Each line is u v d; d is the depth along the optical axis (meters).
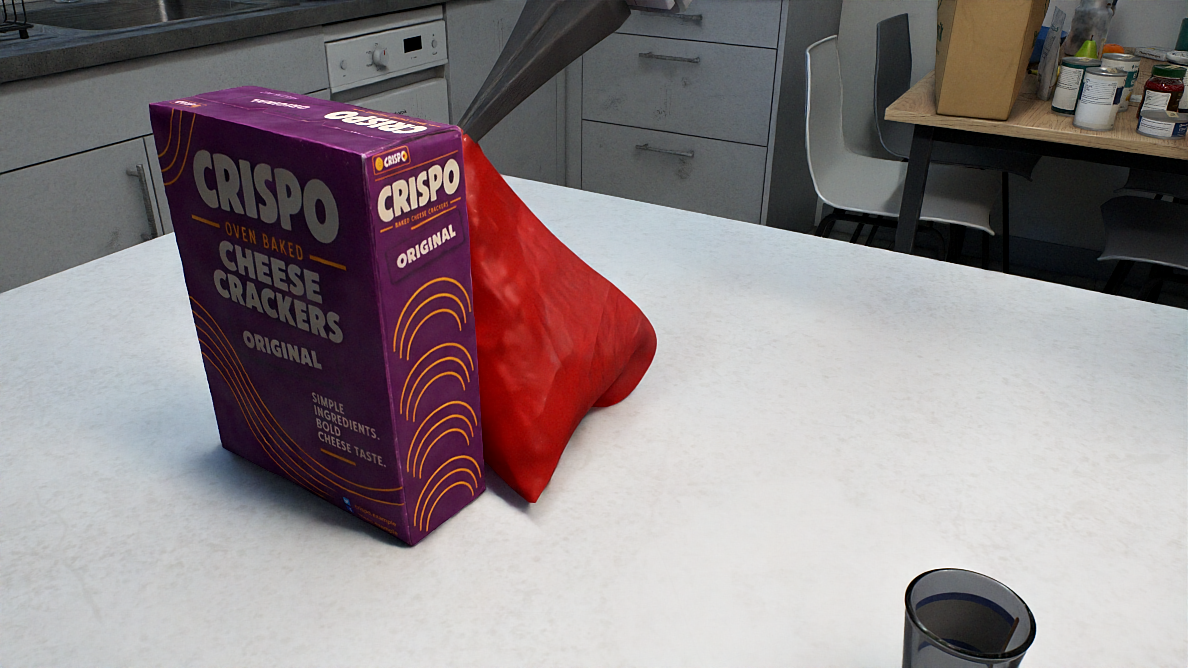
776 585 0.460
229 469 0.542
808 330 0.715
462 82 2.542
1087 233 2.976
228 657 0.414
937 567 0.473
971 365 0.667
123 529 0.492
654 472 0.545
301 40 2.007
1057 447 0.573
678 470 0.547
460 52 2.503
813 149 2.343
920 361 0.672
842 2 3.046
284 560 0.472
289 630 0.429
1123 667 0.414
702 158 2.890
